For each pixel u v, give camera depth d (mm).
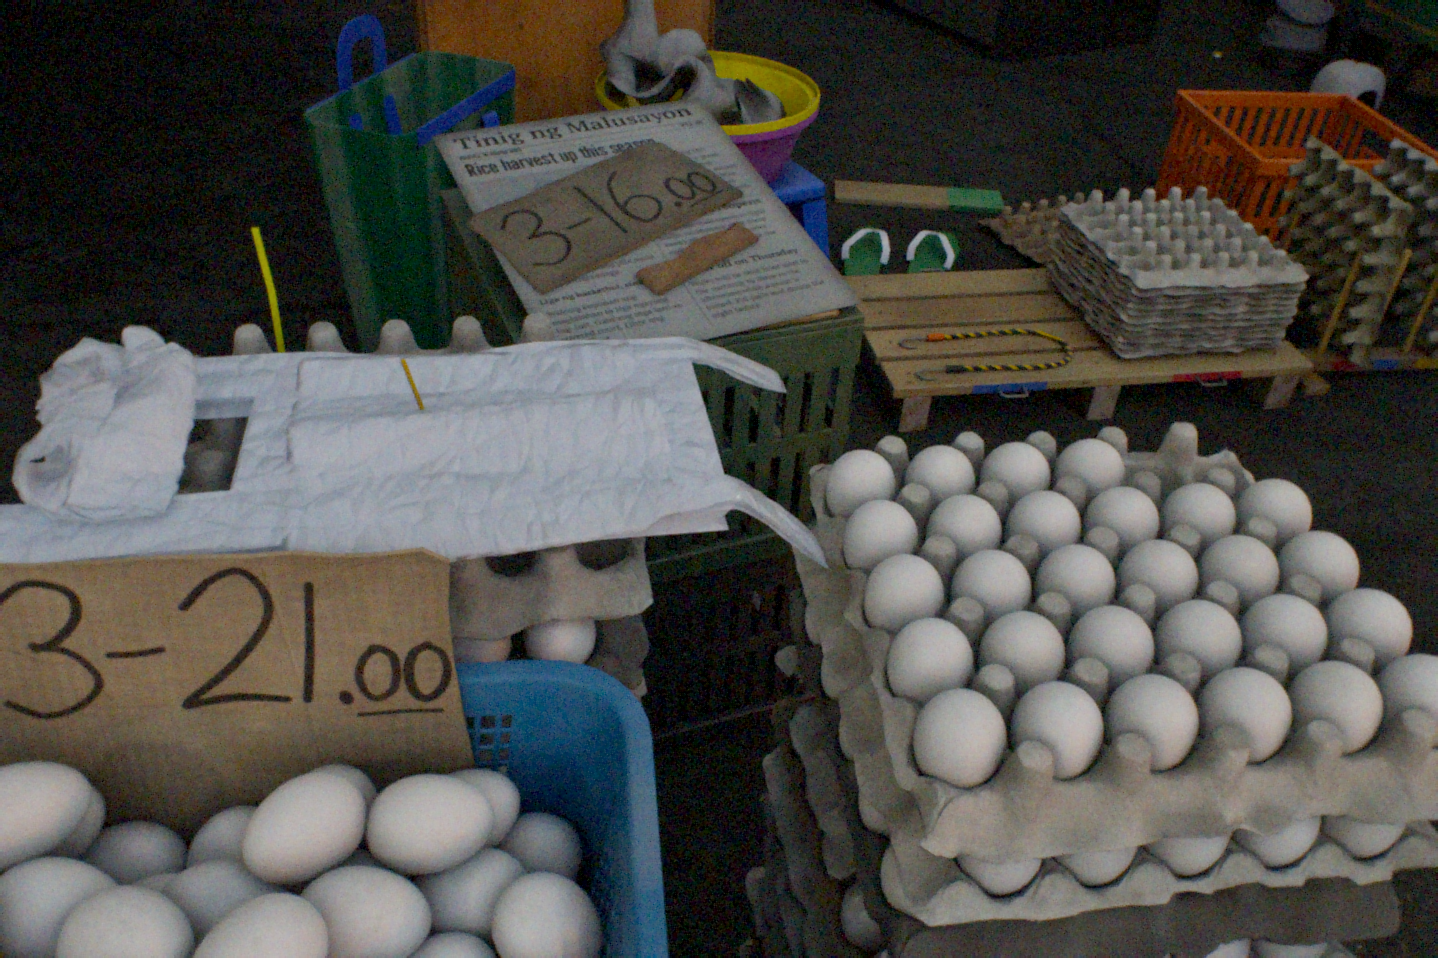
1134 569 620
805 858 812
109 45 2997
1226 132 2172
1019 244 2251
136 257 2080
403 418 642
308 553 532
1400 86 3169
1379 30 3740
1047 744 525
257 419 655
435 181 1602
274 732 569
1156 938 597
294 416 651
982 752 516
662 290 967
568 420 652
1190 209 1886
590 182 1056
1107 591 608
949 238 2278
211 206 2264
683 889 1113
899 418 1743
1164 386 1902
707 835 1163
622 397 664
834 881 728
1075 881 552
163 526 576
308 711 566
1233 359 1821
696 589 1122
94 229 2160
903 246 2276
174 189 2317
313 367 693
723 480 622
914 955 583
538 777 605
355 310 1716
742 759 1242
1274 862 567
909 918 589
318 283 2037
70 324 1885
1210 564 630
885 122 2829
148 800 578
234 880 496
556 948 497
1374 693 546
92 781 569
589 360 719
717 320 957
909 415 1737
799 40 3335
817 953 762
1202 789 533
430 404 673
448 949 502
